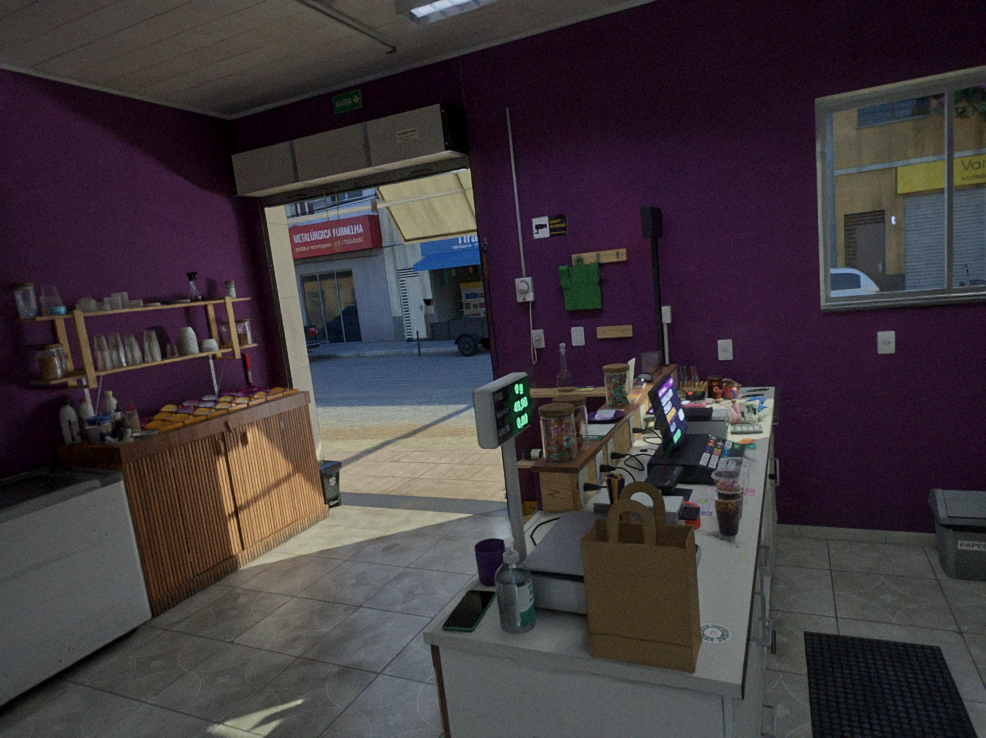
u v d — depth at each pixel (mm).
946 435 3234
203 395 4476
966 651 2493
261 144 4698
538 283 3997
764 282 3454
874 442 3376
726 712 1135
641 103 3546
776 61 3240
